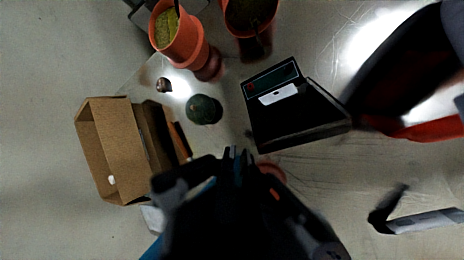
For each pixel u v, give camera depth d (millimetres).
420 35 111
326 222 191
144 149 297
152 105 327
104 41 520
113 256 394
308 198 197
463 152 112
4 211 236
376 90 136
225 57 213
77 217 341
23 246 247
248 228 53
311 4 146
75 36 422
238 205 64
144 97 337
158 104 315
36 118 307
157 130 337
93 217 375
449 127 96
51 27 363
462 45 72
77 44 424
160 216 434
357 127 151
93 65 465
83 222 350
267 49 181
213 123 251
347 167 165
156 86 291
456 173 117
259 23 161
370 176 154
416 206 137
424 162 128
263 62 187
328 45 148
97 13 509
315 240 61
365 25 128
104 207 409
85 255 335
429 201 131
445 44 105
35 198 279
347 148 161
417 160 130
